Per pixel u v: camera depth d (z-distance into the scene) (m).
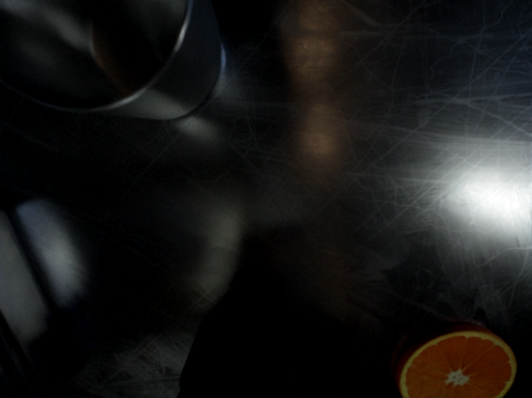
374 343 0.139
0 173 0.117
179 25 0.097
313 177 0.114
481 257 0.123
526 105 0.104
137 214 0.121
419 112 0.105
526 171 0.111
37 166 0.115
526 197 0.115
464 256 0.124
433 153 0.110
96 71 0.099
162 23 0.097
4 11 0.068
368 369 0.145
